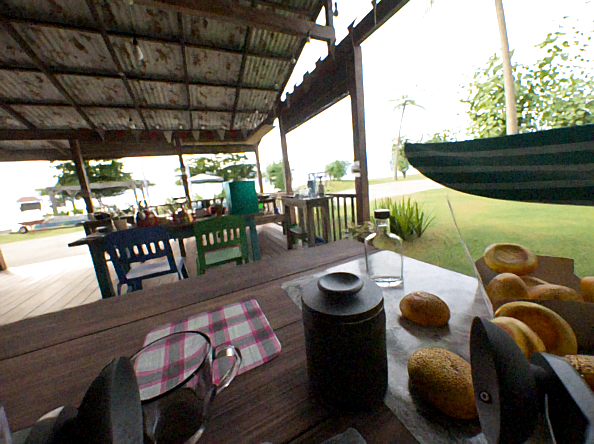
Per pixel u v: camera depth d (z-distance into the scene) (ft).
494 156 3.745
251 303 1.520
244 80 12.426
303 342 1.108
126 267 6.692
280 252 10.172
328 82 7.704
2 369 1.122
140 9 7.937
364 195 6.994
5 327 1.527
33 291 8.435
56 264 12.020
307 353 0.837
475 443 0.632
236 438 0.711
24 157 13.906
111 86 10.838
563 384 0.203
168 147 14.758
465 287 1.447
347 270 1.899
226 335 1.214
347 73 6.775
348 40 6.442
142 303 1.684
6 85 9.520
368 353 0.715
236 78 12.174
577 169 2.981
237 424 0.753
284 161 12.236
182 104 13.204
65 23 7.818
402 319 1.201
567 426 0.197
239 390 0.880
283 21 6.449
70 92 10.625
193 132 15.125
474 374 0.305
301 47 10.598
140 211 5.183
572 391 0.195
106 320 1.494
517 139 3.322
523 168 3.542
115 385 0.284
